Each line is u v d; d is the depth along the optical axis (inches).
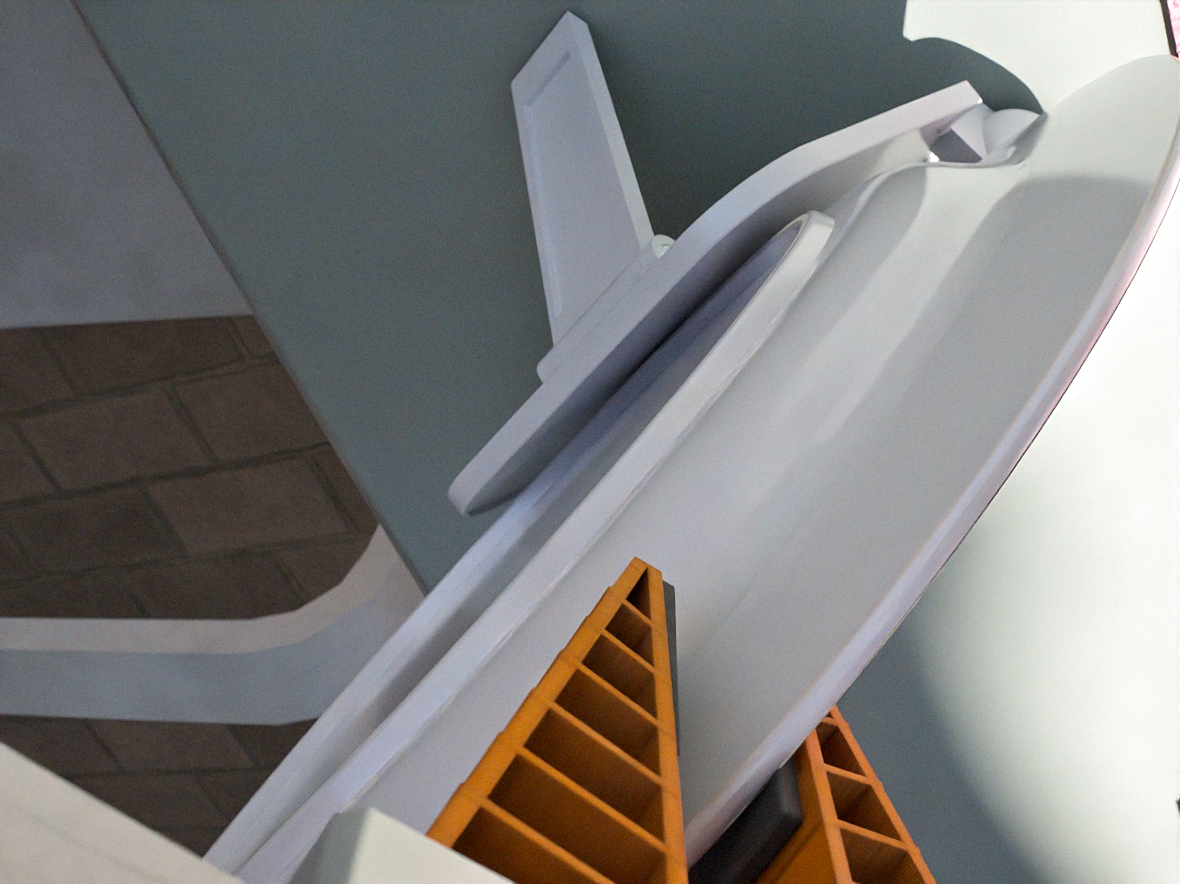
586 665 5.78
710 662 6.58
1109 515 15.61
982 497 6.06
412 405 17.04
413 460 17.52
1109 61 12.77
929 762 18.42
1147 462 15.10
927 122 12.07
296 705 28.36
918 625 17.15
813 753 5.87
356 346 16.73
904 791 18.83
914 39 13.13
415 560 18.47
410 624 13.37
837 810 5.92
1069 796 18.20
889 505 6.44
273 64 14.85
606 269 12.67
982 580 16.54
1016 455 6.16
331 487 62.42
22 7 30.92
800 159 11.12
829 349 7.66
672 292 11.66
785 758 5.80
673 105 14.10
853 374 7.52
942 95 12.35
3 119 32.80
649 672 5.70
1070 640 16.73
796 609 6.36
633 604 6.48
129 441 63.79
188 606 69.22
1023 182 8.76
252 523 64.86
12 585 71.77
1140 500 15.40
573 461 13.30
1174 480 15.15
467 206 15.31
